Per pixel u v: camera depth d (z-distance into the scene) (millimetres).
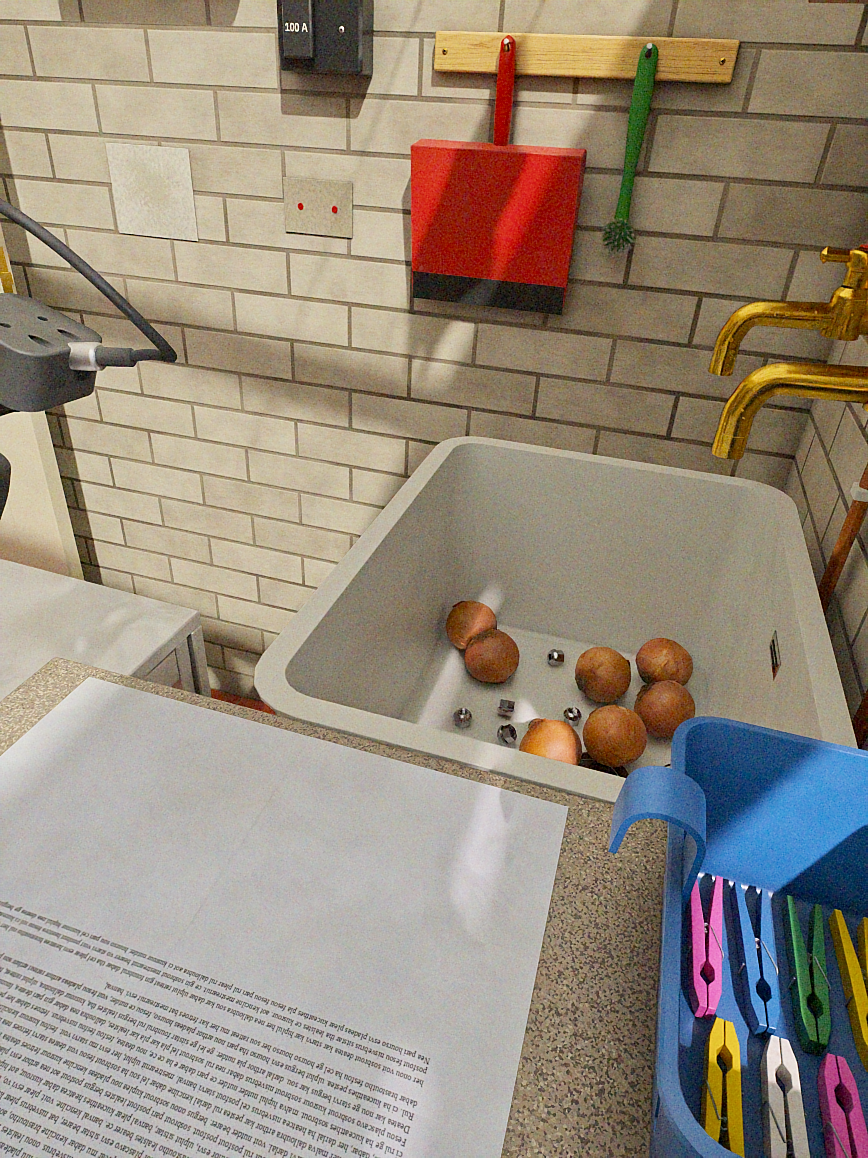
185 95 1175
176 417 1489
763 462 1187
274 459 1468
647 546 1008
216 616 1737
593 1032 334
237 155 1197
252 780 449
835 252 640
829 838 373
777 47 930
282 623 1684
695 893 381
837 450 932
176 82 1169
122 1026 326
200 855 402
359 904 382
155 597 1767
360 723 538
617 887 398
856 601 748
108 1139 291
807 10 905
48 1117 296
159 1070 312
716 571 994
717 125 988
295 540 1553
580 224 1096
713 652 1028
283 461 1464
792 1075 310
